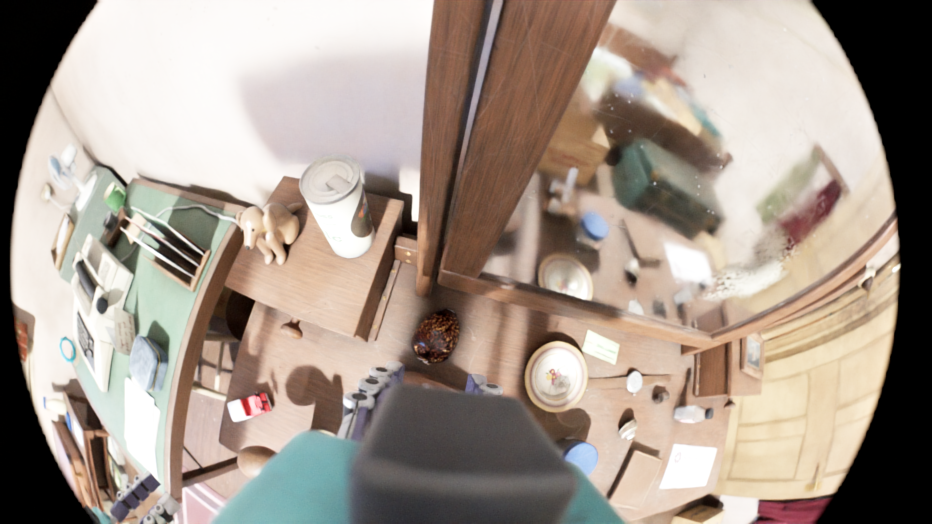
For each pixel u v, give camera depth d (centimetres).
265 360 33.9
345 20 16.8
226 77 22.0
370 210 34.2
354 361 36.3
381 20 16.9
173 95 23.0
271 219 24.5
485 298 42.7
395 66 21.4
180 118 28.4
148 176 52.7
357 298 29.6
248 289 27.8
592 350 41.2
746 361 30.7
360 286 30.2
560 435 35.3
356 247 29.6
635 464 31.9
